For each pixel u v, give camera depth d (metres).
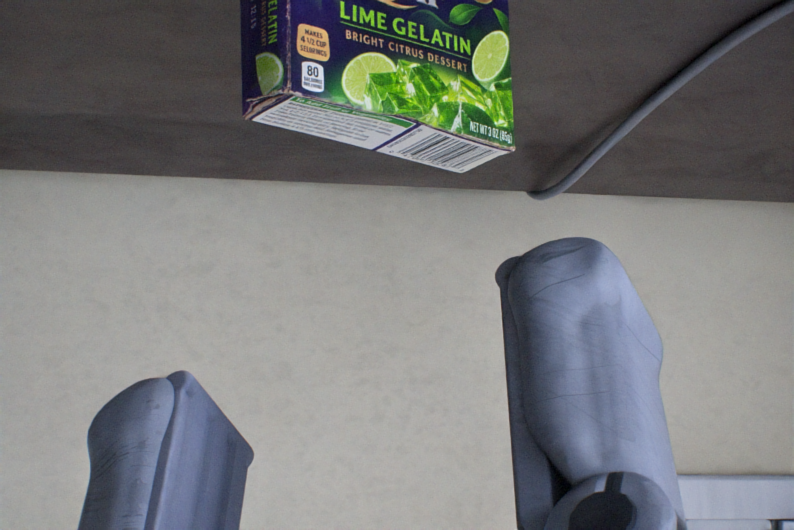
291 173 0.775
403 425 0.815
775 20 0.605
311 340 0.816
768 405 0.859
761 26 0.610
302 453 0.801
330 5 0.492
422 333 0.829
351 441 0.807
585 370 0.162
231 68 0.649
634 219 0.871
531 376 0.164
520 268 0.176
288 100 0.482
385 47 0.501
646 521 0.145
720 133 0.737
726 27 0.622
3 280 0.792
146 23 0.605
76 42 0.620
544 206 0.862
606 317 0.167
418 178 0.787
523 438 0.160
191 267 0.813
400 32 0.507
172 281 0.809
